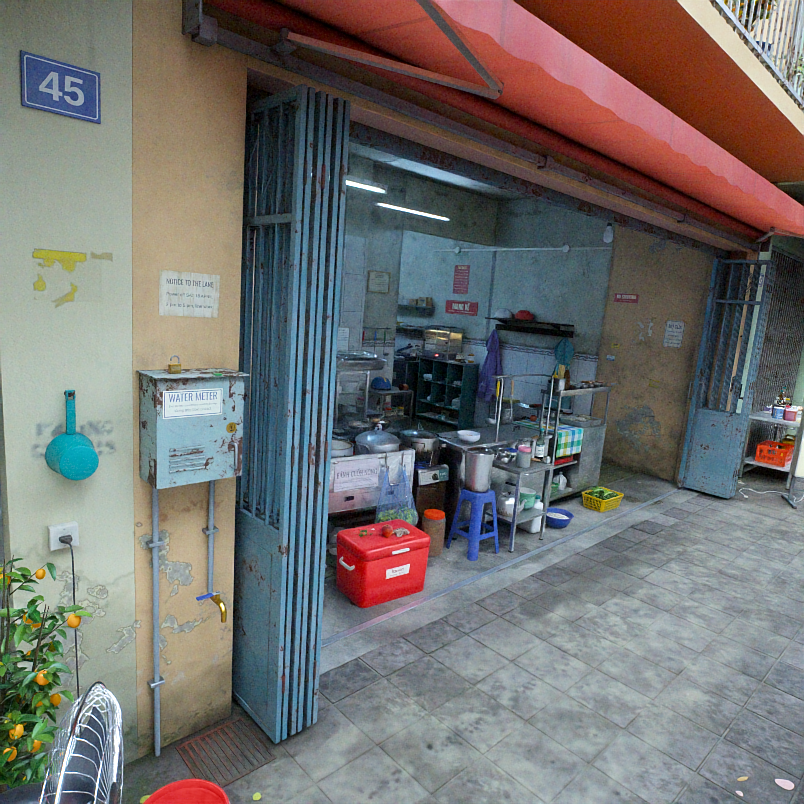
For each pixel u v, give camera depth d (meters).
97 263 1.729
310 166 1.851
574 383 5.130
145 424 1.855
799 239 6.875
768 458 6.830
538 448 4.358
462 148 2.749
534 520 4.551
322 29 1.972
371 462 3.750
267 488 2.106
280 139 1.895
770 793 2.158
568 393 4.869
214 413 1.912
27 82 1.525
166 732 2.174
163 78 1.760
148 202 1.797
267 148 1.975
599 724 2.478
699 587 3.837
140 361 1.868
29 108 1.544
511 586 3.672
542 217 7.352
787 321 7.638
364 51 2.103
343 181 1.948
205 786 1.759
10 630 1.443
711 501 5.740
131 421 1.882
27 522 1.723
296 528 2.105
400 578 3.390
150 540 1.992
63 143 1.613
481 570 3.864
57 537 1.756
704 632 3.277
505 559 4.061
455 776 2.150
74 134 1.627
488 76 2.041
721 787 2.176
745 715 2.595
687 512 5.353
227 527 2.200
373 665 2.771
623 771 2.224
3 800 0.933
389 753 2.234
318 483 2.109
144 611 2.029
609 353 6.814
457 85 2.121
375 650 2.892
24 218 1.582
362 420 4.811
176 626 2.124
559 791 2.109
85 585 1.873
